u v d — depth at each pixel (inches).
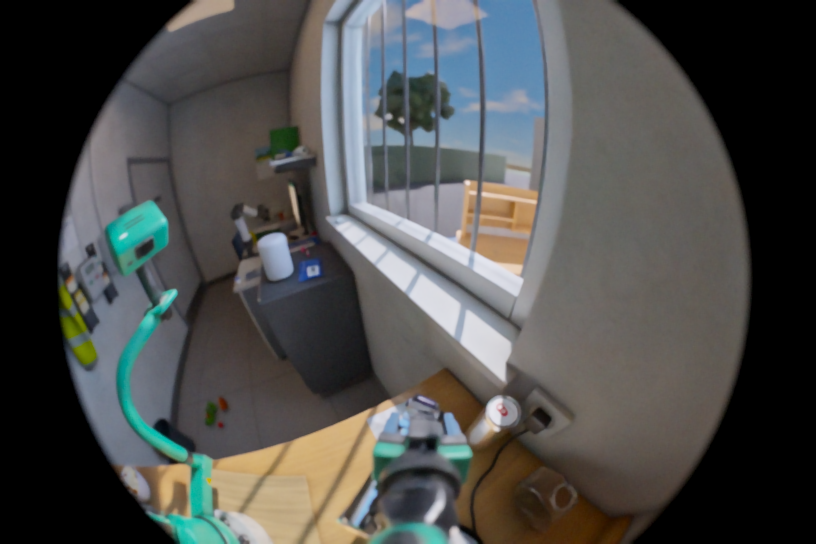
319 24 18.14
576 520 3.83
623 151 3.37
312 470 9.87
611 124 3.26
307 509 6.90
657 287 3.51
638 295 4.31
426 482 3.28
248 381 48.03
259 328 48.12
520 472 9.15
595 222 5.39
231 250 94.70
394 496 3.06
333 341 40.33
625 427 4.33
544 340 8.86
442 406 15.02
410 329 22.84
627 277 4.66
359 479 9.80
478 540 5.00
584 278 6.41
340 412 44.61
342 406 46.14
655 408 3.04
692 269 2.02
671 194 2.27
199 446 24.79
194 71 23.09
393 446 5.12
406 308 22.02
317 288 33.27
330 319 37.55
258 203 93.92
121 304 19.38
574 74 3.26
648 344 3.91
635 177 3.36
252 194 89.50
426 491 3.02
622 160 3.55
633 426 3.91
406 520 2.21
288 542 4.13
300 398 46.65
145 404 17.30
